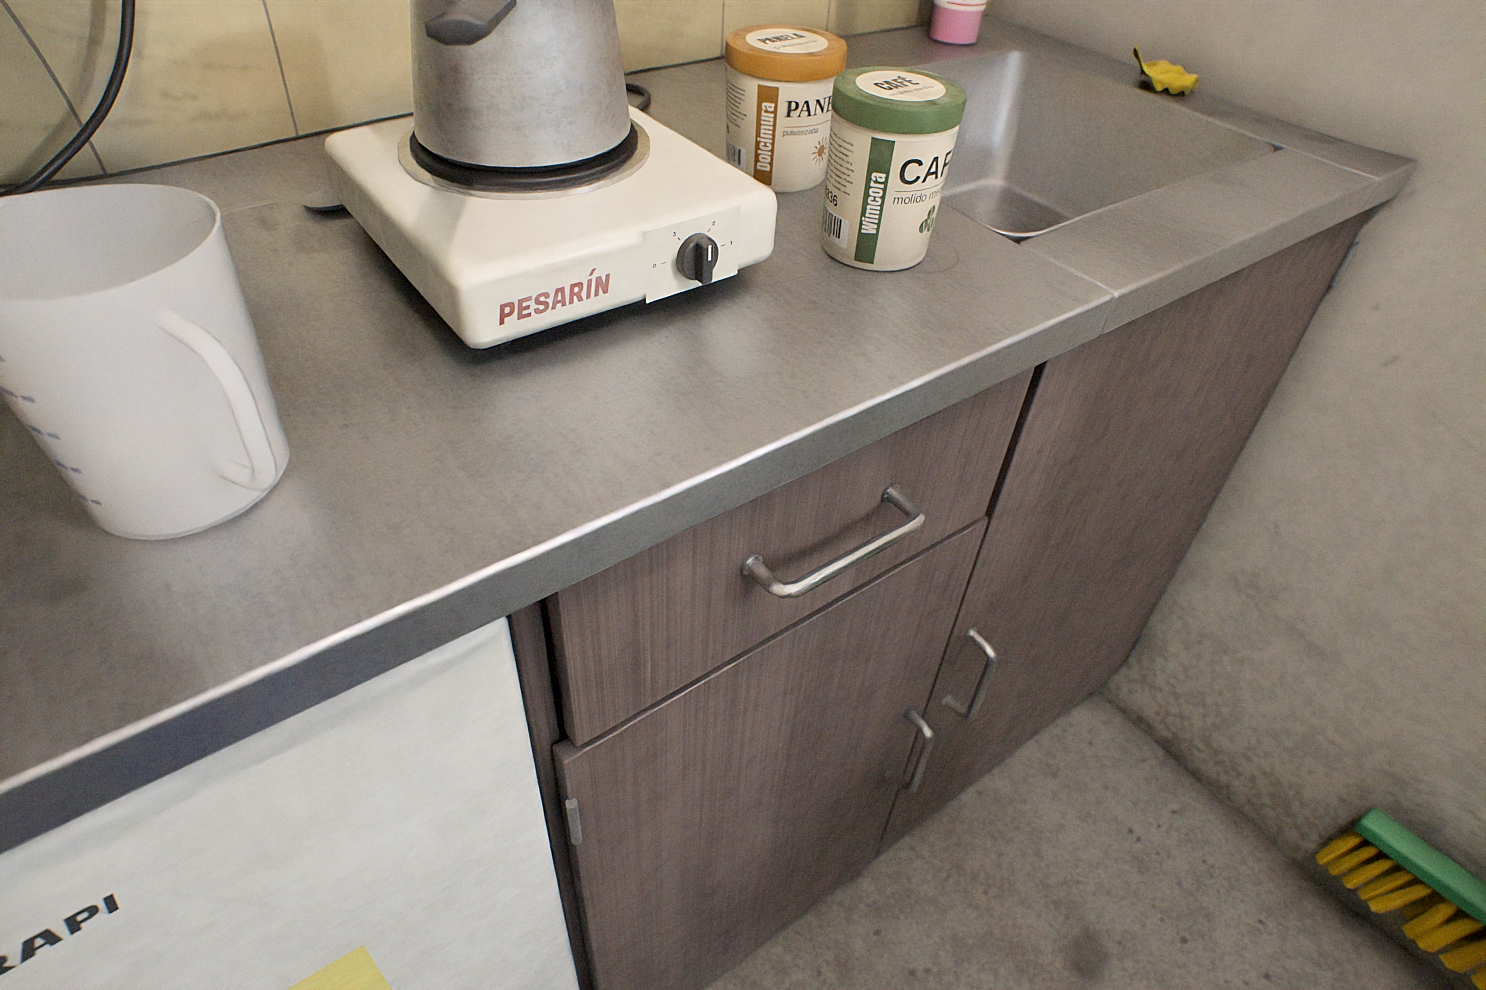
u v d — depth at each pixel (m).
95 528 0.395
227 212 0.618
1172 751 1.370
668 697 0.581
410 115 0.797
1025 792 1.318
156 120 0.671
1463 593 0.945
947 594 0.767
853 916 1.171
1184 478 0.999
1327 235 0.838
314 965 0.504
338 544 0.397
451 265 0.467
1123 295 0.612
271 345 0.509
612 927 0.740
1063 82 1.016
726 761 0.687
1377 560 1.004
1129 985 1.116
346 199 0.588
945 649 0.850
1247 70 0.925
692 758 0.648
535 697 0.516
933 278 0.608
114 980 0.410
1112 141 0.993
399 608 0.372
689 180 0.558
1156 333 0.715
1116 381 0.721
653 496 0.431
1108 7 1.021
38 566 0.377
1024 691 1.109
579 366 0.509
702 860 0.776
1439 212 0.841
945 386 0.536
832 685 0.729
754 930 0.996
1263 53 0.907
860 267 0.611
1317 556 1.063
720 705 0.626
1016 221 1.050
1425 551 0.958
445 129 0.520
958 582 0.766
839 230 0.604
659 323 0.548
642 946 0.809
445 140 0.524
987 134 1.086
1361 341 0.933
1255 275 0.778
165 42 0.648
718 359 0.522
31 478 0.418
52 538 0.389
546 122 0.514
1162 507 1.012
